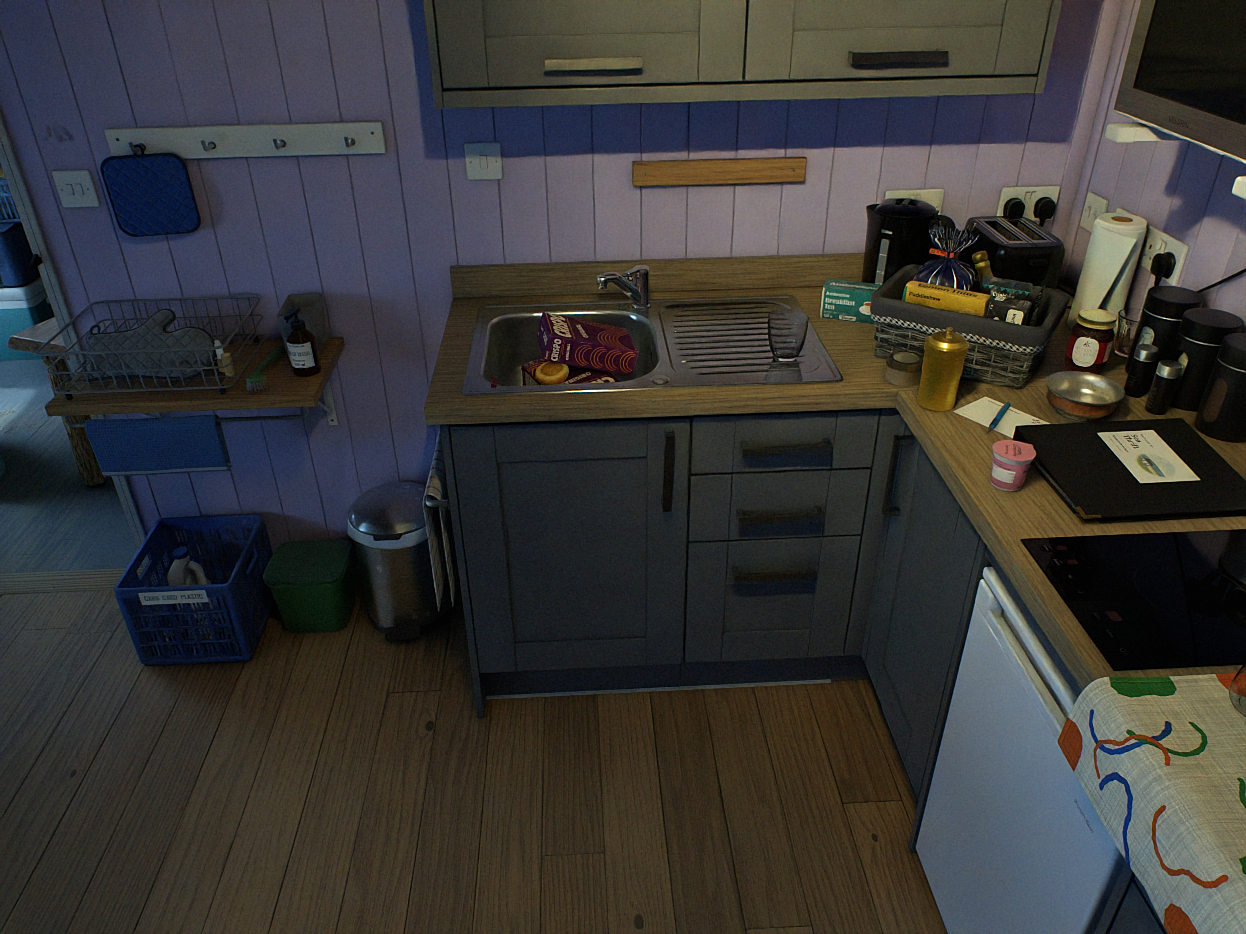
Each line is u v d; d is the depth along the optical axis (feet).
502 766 7.293
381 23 6.732
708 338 7.056
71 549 9.833
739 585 7.161
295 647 8.493
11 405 12.691
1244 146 4.205
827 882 6.399
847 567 7.094
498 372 7.452
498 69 5.977
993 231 7.162
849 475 6.654
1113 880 4.069
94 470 10.718
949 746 5.772
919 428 5.871
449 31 5.846
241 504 8.810
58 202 7.271
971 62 6.104
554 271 7.711
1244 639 4.112
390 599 8.367
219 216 7.394
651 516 6.751
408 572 8.231
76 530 10.130
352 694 7.981
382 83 6.944
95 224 7.378
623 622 7.295
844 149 7.373
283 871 6.532
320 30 6.734
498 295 7.795
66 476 11.092
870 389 6.262
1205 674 3.953
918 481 6.125
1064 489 5.065
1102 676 3.951
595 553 6.928
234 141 7.043
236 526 8.800
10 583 9.340
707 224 7.633
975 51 6.070
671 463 6.387
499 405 6.142
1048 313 6.519
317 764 7.338
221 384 7.038
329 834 6.787
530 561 6.936
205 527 8.788
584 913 6.230
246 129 7.002
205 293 7.716
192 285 7.675
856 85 6.142
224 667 8.283
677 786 7.106
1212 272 6.069
